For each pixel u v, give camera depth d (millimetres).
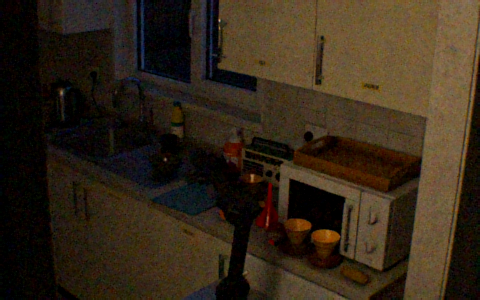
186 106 3274
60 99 3489
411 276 1798
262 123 2968
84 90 3920
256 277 2361
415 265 1781
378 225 2087
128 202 2828
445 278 1729
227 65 2609
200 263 2574
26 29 678
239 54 2550
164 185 2800
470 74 1548
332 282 2089
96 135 3498
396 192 2100
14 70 680
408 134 2458
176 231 2635
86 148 3466
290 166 2305
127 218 2861
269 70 2462
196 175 2230
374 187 2122
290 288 2253
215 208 2592
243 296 2013
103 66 3727
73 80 3982
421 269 1770
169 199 2645
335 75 2259
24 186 724
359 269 2157
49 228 763
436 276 1741
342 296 2113
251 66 2521
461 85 1571
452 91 1592
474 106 1577
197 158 2106
